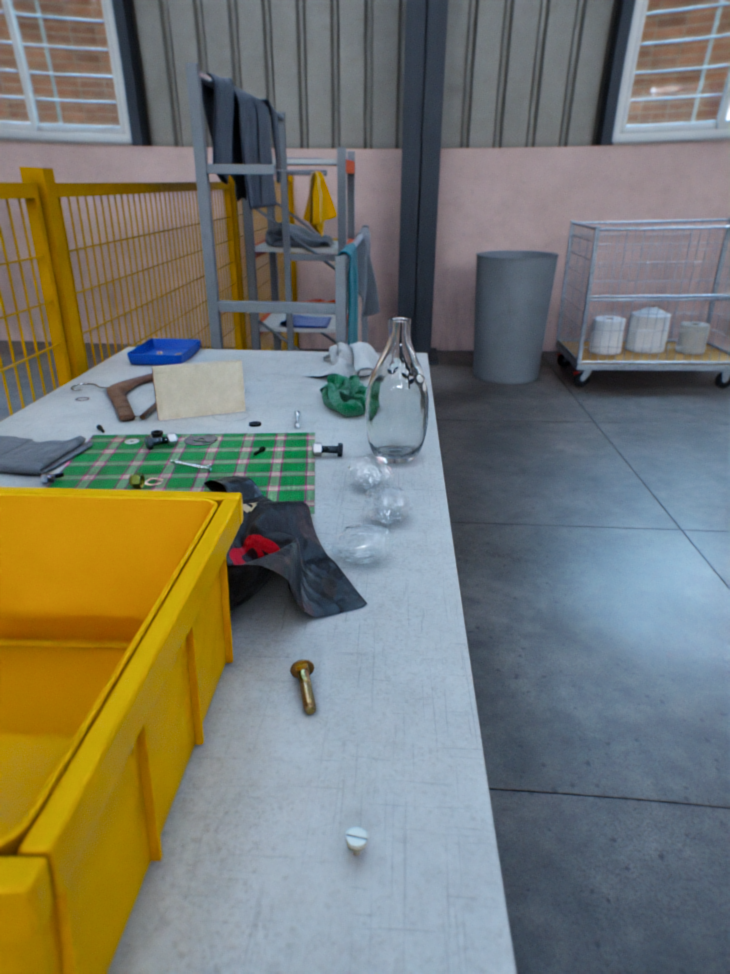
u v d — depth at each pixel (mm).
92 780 358
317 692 664
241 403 1464
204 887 489
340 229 3454
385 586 836
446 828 530
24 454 1210
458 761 589
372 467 1185
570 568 2421
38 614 716
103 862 419
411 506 1042
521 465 3294
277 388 1637
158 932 463
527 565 2437
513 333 4475
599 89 4966
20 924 312
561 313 4943
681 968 1243
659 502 2922
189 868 501
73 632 722
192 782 569
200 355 1937
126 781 447
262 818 538
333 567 867
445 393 4417
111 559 687
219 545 591
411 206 4777
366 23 4918
